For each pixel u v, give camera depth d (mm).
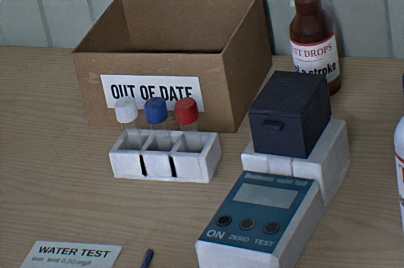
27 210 1199
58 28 1517
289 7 1328
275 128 1043
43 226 1166
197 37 1365
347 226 1041
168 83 1237
